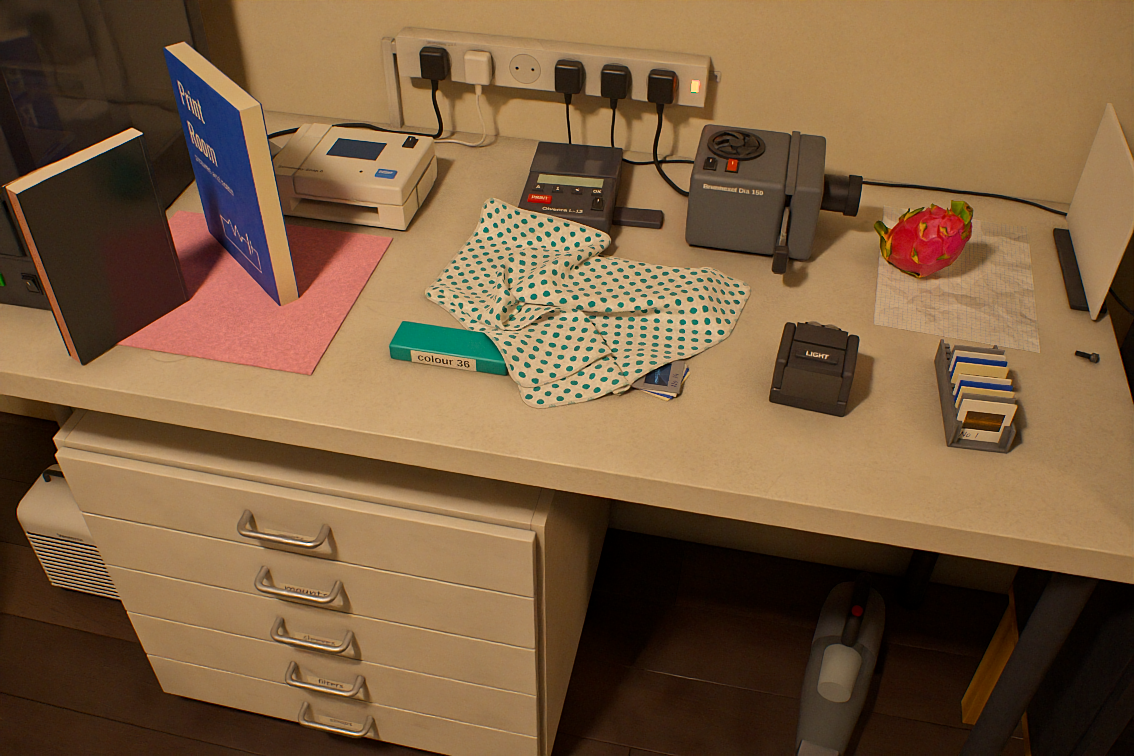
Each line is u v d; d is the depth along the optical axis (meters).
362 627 1.363
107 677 1.704
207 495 1.248
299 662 1.460
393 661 1.402
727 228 1.227
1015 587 1.463
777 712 1.664
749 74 1.333
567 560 1.411
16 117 1.028
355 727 1.550
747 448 1.013
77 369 1.097
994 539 0.938
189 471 1.246
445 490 1.213
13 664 1.720
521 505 1.196
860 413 1.050
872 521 0.957
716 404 1.060
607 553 1.904
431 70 1.364
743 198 1.196
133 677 1.705
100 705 1.665
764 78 1.332
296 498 1.216
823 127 1.358
